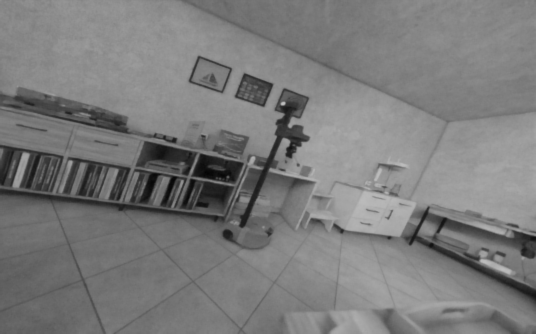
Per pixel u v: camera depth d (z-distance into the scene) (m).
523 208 1.632
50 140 1.004
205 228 1.237
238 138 1.668
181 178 1.285
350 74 1.911
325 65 1.857
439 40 1.250
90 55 1.357
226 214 1.437
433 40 1.262
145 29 1.415
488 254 1.719
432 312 0.278
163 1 1.412
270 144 1.864
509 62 1.293
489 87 1.602
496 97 1.717
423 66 1.537
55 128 1.000
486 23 1.063
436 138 2.478
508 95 1.648
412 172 2.479
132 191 1.168
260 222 1.296
